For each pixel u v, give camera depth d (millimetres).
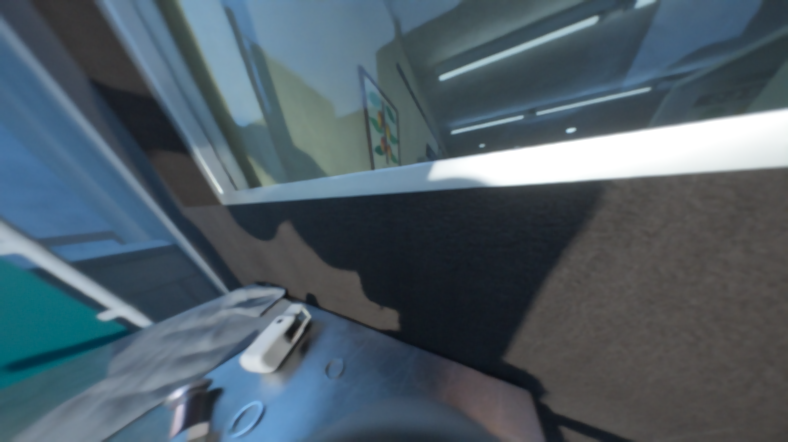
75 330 301
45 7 195
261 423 121
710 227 57
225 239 297
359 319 216
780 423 75
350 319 228
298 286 253
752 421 80
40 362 278
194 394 131
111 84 236
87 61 220
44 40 221
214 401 136
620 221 66
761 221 52
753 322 64
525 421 114
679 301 70
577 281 83
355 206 124
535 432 109
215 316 228
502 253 93
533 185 73
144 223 631
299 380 149
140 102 258
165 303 545
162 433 118
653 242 65
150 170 292
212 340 193
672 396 90
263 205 181
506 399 127
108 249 504
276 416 124
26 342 266
